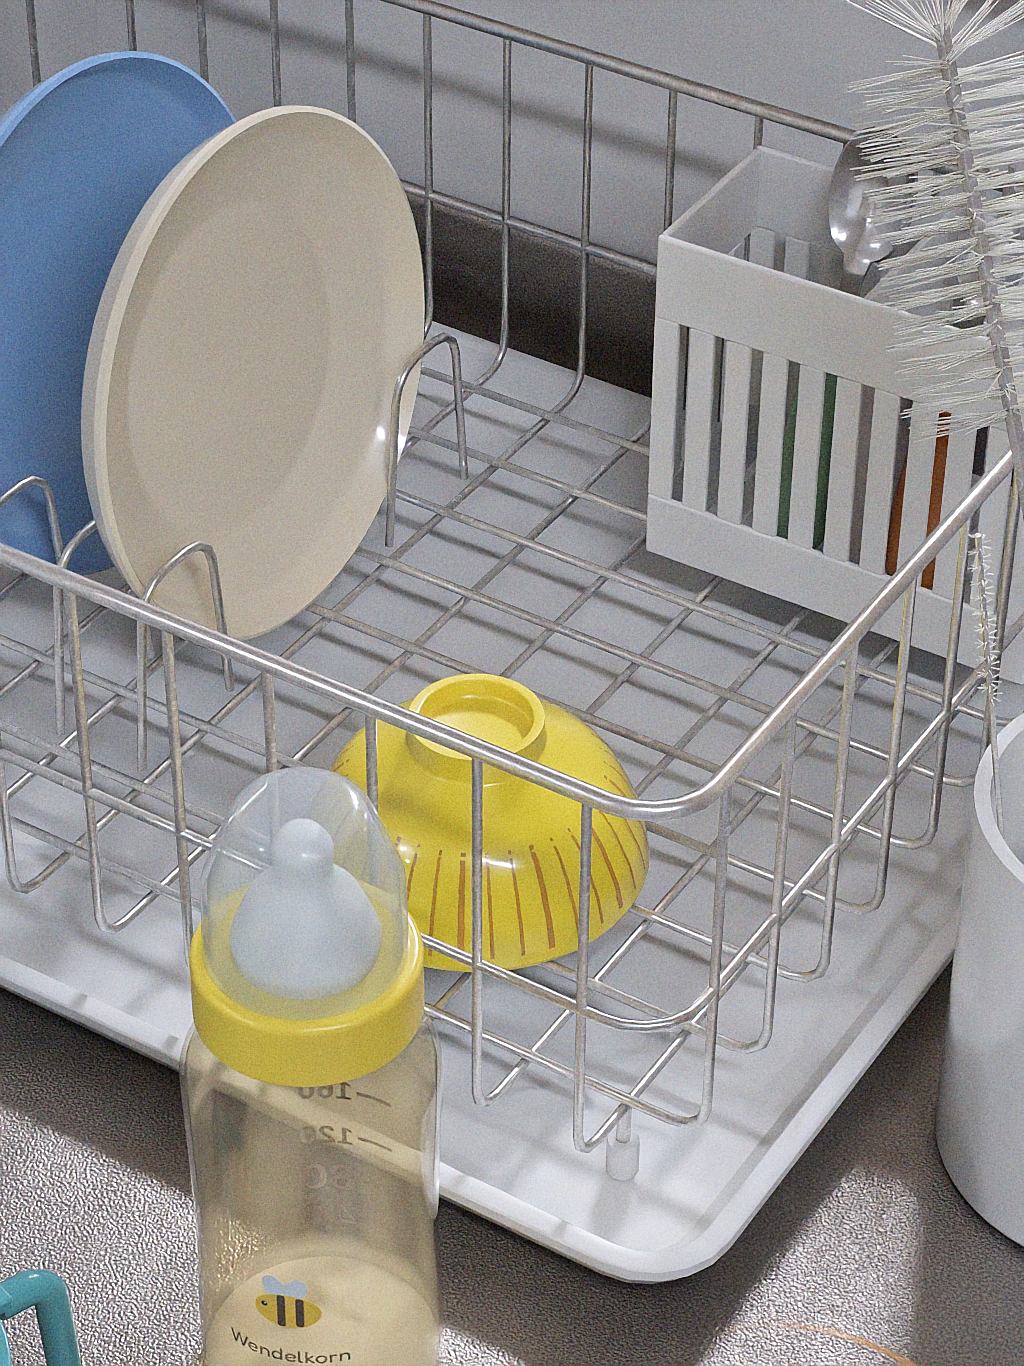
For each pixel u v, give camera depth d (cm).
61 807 102.2
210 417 101.0
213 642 84.0
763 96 111.3
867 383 99.1
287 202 101.7
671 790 103.0
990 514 99.4
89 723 101.2
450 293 122.3
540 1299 87.8
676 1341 86.7
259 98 123.6
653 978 96.6
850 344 98.6
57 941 97.6
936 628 102.8
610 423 116.9
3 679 106.9
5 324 101.4
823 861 88.4
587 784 79.8
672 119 106.9
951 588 101.7
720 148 113.4
